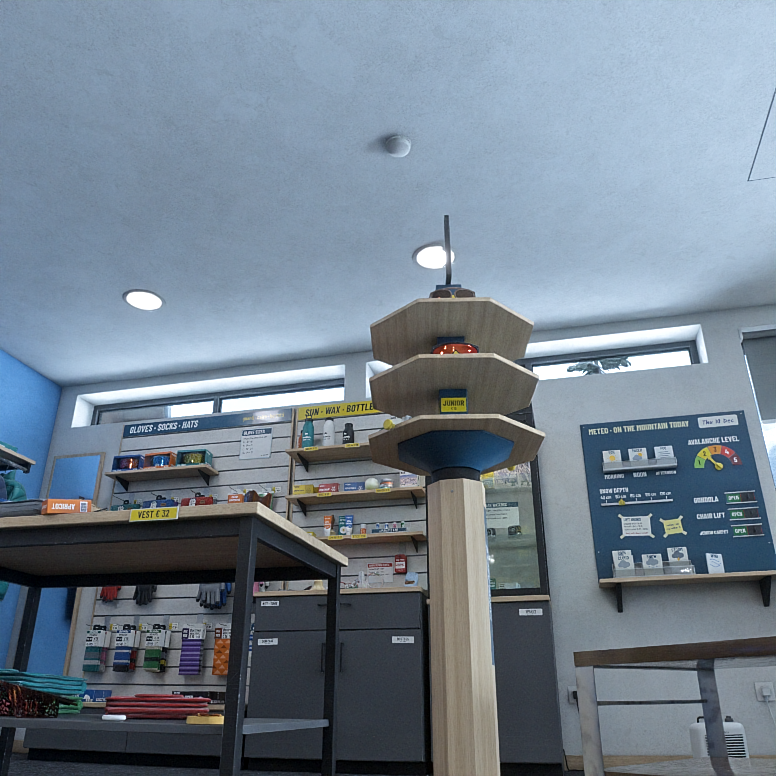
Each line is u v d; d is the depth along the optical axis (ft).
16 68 8.377
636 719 11.104
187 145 9.604
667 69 8.392
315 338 14.725
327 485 13.707
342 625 11.474
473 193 10.518
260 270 12.413
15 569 8.158
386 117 9.145
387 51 8.200
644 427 12.994
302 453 13.936
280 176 10.185
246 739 11.096
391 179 10.243
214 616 13.568
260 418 15.148
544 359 14.834
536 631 10.805
